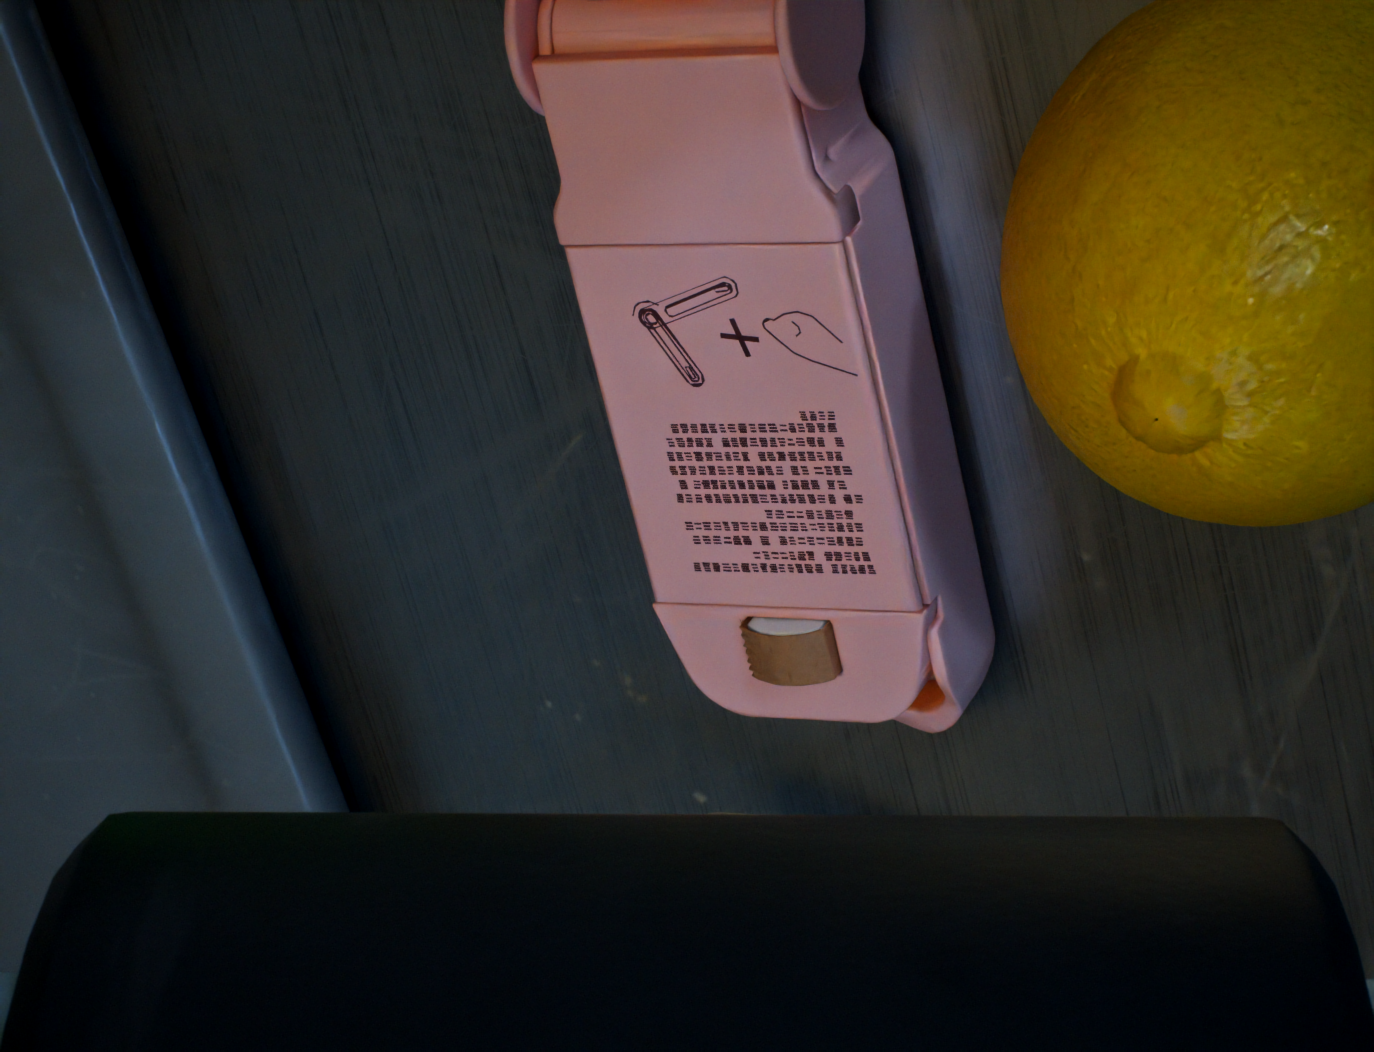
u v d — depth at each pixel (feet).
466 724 1.761
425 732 1.774
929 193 1.510
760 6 1.432
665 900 0.362
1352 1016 0.347
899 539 1.516
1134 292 1.328
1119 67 1.384
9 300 1.699
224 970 0.352
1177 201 1.328
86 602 1.776
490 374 1.649
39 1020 0.346
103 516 1.725
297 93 1.616
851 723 1.665
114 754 1.820
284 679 1.749
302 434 1.712
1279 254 1.317
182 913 0.359
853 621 1.547
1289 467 1.346
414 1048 0.343
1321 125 1.333
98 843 0.375
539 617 1.709
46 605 1.788
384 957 0.354
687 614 1.581
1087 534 1.562
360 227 1.638
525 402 1.649
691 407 1.525
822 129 1.455
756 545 1.547
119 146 1.671
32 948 0.358
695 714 1.699
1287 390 1.324
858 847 0.375
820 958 0.354
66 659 1.801
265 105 1.626
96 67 1.654
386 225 1.632
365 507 1.719
